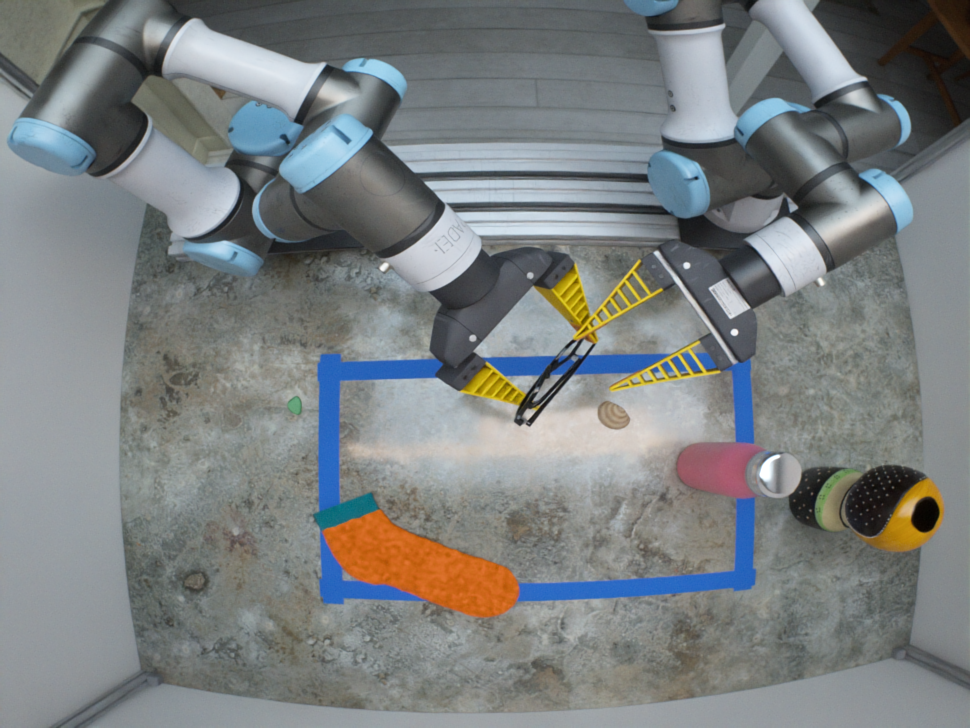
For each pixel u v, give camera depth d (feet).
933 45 6.003
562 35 5.828
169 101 4.483
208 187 1.457
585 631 2.214
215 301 2.405
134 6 0.930
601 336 2.380
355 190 1.011
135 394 2.349
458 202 2.326
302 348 2.375
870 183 1.114
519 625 2.220
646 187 2.334
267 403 2.344
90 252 2.059
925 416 2.301
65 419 1.922
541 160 2.374
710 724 1.881
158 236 2.452
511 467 2.309
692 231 2.286
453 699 2.171
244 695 2.162
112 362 2.279
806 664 2.174
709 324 1.391
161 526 2.269
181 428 2.329
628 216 2.314
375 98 1.263
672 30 1.304
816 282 1.279
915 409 2.334
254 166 1.653
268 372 2.361
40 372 1.770
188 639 2.197
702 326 2.386
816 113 1.218
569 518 2.280
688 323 2.387
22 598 1.505
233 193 1.531
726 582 2.237
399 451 2.318
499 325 2.386
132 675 2.081
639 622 2.218
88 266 2.055
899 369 2.361
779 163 1.247
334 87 1.210
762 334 2.382
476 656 2.200
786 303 2.401
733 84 4.485
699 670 2.182
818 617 2.206
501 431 2.328
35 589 1.590
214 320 2.393
